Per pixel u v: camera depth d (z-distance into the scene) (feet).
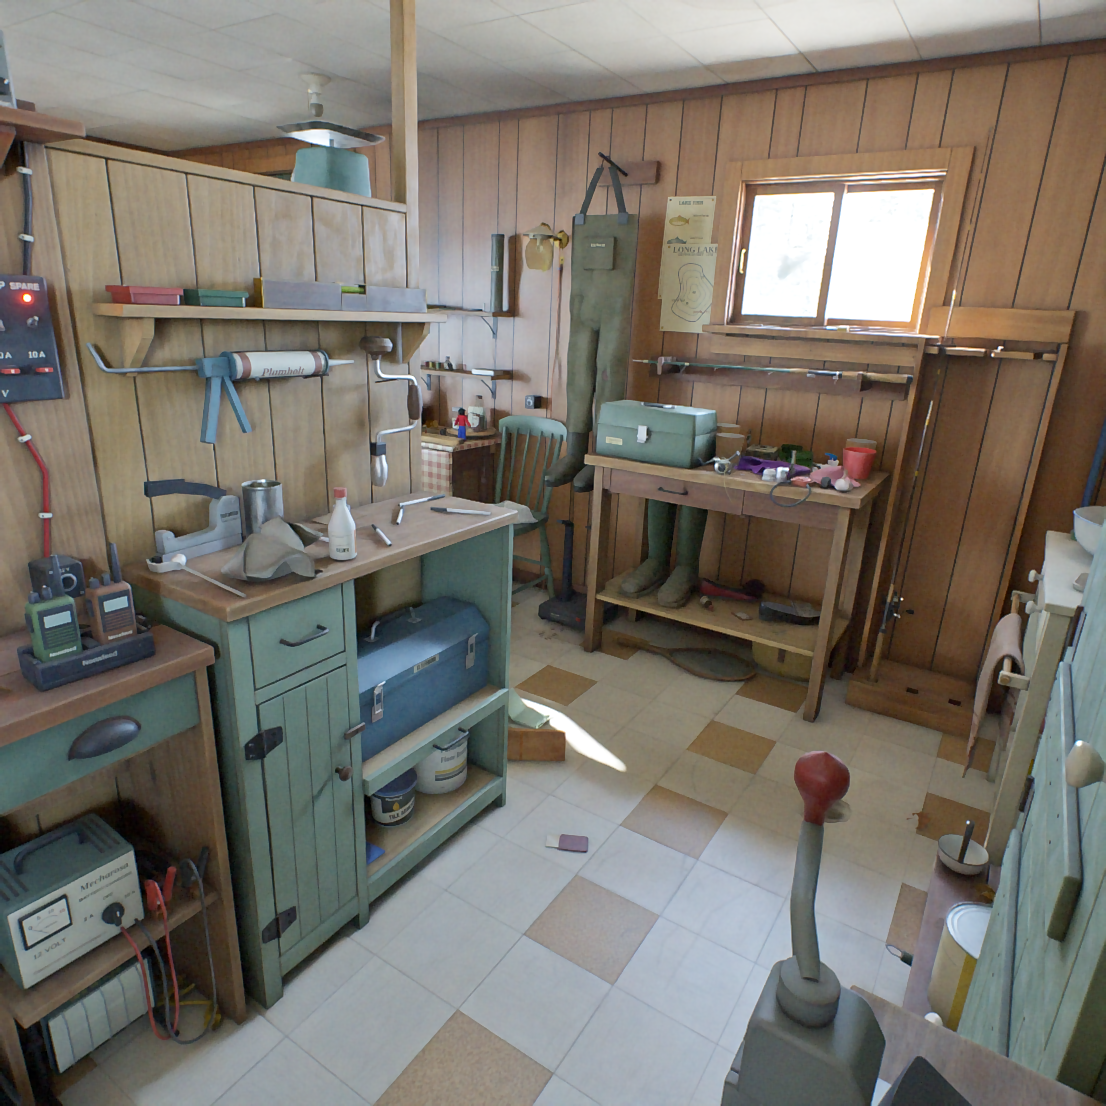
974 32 6.952
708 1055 4.609
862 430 8.943
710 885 5.989
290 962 4.860
